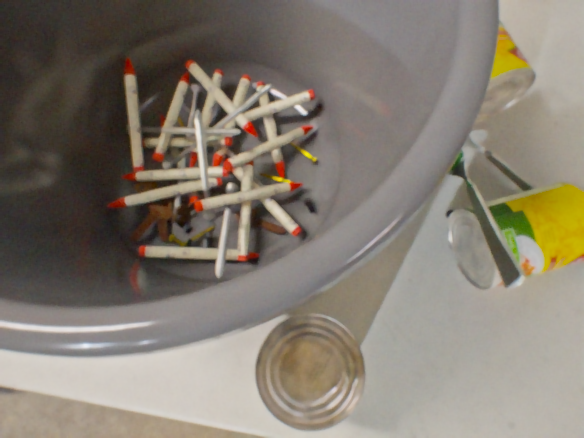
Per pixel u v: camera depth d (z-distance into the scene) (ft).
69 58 1.094
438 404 1.147
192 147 1.251
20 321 0.446
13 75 0.961
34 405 3.370
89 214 1.131
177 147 1.336
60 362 1.183
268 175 1.319
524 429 1.128
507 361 1.181
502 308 1.227
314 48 1.187
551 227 1.051
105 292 0.650
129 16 1.151
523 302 1.232
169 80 1.392
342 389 0.859
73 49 1.093
